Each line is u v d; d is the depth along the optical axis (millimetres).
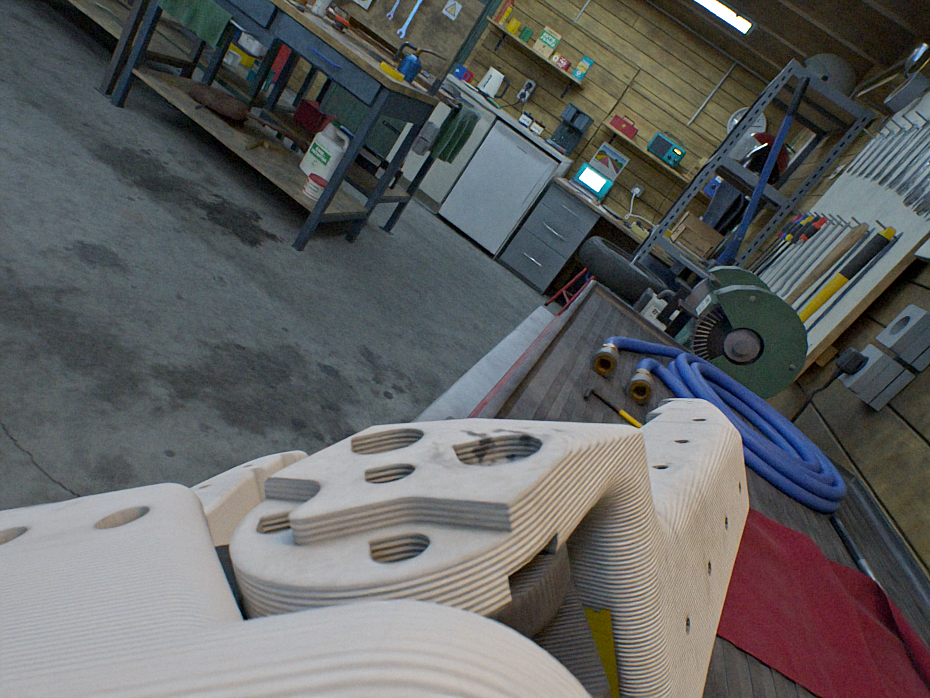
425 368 2719
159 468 1483
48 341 1601
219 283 2304
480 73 5175
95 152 2565
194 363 1861
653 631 51
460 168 4842
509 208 4793
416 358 2747
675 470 70
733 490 79
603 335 734
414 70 2916
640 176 4976
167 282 2117
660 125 4858
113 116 2956
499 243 4871
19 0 3483
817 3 3172
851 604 440
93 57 3434
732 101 4727
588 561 51
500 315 3920
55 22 3533
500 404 389
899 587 607
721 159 2782
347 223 3651
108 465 1409
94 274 1926
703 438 80
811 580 462
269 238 2867
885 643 461
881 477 900
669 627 53
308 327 2421
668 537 55
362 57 2663
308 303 2579
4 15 3182
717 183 4584
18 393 1424
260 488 105
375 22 3058
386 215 4238
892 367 1007
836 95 2610
